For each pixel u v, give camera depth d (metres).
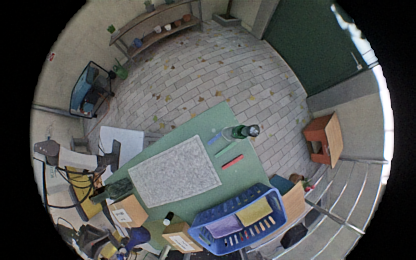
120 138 0.403
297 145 1.019
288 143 1.021
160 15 0.693
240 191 0.302
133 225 0.217
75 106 0.538
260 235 0.218
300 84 1.061
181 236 0.233
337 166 0.725
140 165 0.305
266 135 1.028
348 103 0.381
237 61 1.076
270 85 1.058
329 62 0.414
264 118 1.038
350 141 0.456
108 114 1.060
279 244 0.919
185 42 1.103
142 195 0.299
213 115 0.315
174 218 0.295
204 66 1.074
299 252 0.533
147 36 0.891
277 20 0.596
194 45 1.097
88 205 0.423
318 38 0.339
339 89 0.436
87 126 1.059
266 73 1.067
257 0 0.467
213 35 1.108
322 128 0.677
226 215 0.212
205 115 0.315
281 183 0.769
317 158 0.840
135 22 0.486
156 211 0.299
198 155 0.306
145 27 0.761
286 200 0.577
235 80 1.062
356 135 0.346
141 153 0.311
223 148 0.308
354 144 0.389
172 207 0.300
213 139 0.299
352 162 0.421
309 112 1.039
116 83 1.085
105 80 0.895
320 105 0.817
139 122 1.046
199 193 0.299
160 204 0.297
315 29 0.283
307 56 0.652
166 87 1.064
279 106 1.044
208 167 0.304
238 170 0.306
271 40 0.963
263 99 1.049
